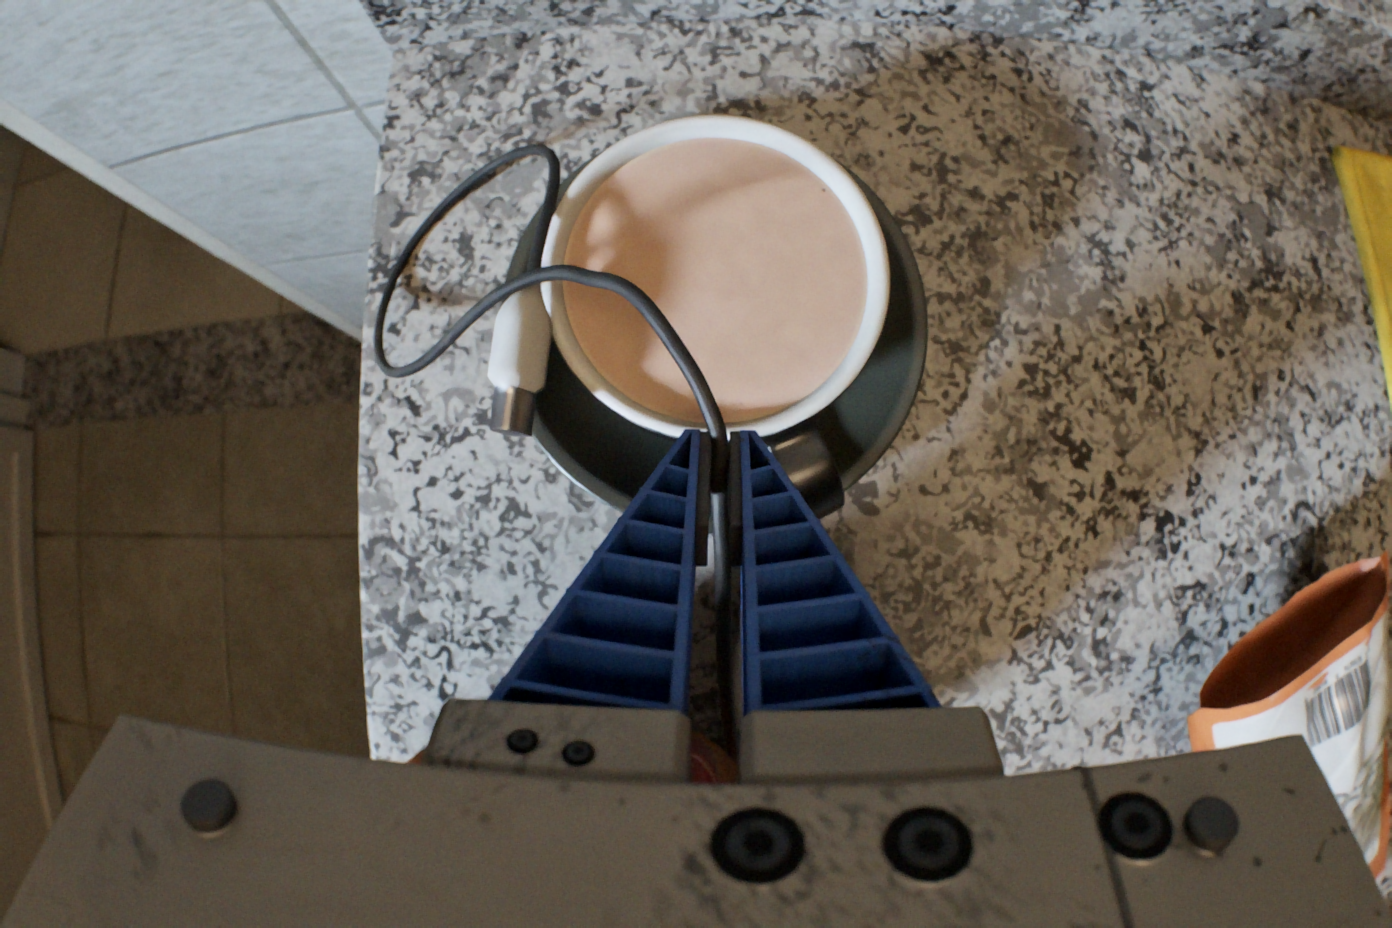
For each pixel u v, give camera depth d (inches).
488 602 10.01
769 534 4.95
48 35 9.07
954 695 9.67
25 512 45.35
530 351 7.22
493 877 2.43
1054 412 9.90
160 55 10.77
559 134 10.48
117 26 9.57
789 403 7.84
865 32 10.44
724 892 2.39
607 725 3.45
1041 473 9.85
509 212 10.42
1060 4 9.30
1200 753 2.66
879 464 9.95
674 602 4.76
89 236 48.12
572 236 8.07
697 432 6.16
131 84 11.38
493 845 2.55
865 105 10.34
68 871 2.18
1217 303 9.91
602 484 9.33
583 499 10.07
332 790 2.71
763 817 2.64
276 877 2.35
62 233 48.33
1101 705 9.56
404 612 10.05
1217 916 2.01
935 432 9.95
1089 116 10.22
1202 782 2.53
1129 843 2.35
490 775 2.82
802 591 4.74
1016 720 9.60
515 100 10.56
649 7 10.14
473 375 10.25
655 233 8.03
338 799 2.68
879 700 3.67
